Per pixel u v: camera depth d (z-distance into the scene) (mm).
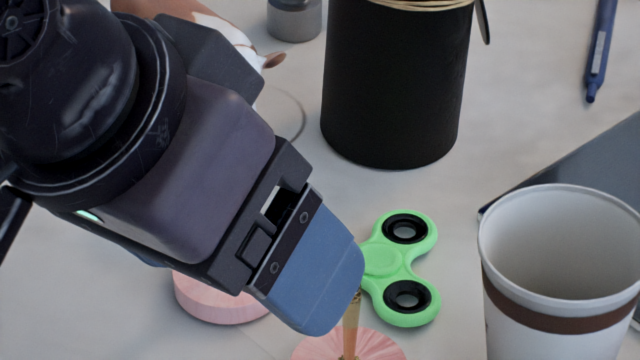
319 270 599
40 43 503
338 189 828
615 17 949
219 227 552
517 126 869
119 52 531
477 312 763
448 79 813
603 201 700
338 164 843
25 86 509
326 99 840
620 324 672
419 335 751
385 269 766
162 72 543
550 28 939
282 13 912
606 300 650
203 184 540
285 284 587
